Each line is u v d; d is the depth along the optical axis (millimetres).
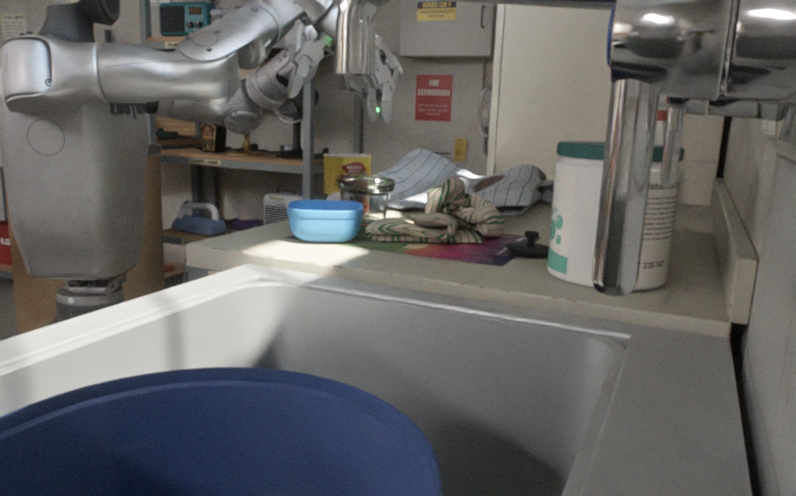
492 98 1533
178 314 593
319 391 459
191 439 467
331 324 672
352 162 1012
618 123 142
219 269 791
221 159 2799
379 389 659
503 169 1550
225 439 472
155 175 2565
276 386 468
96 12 814
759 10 123
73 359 493
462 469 632
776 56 123
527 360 590
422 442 380
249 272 720
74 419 424
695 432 385
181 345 599
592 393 560
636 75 138
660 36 131
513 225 1028
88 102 723
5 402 446
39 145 774
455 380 622
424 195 1242
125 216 862
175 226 3054
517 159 1532
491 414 612
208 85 730
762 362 413
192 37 736
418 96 2872
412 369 640
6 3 3841
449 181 905
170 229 3086
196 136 3374
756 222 615
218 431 471
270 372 469
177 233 2996
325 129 3097
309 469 463
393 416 415
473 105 2777
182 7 2811
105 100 726
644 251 642
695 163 1376
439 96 2832
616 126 143
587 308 612
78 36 822
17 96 692
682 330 581
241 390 469
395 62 1075
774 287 404
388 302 642
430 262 752
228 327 659
